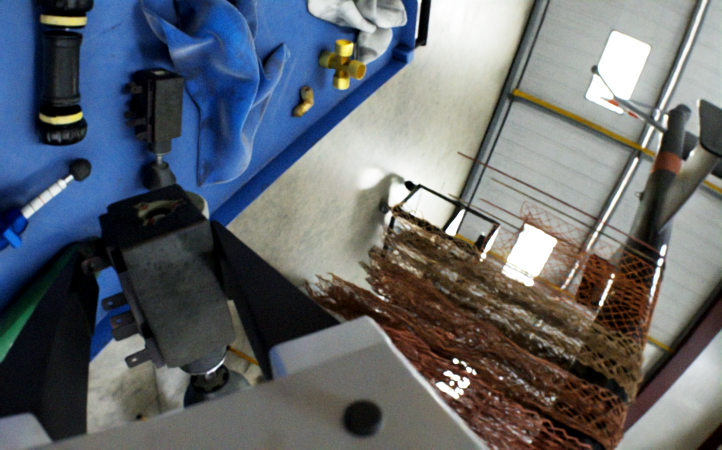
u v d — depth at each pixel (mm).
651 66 5117
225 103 413
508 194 6974
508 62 5909
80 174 305
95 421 1641
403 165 3813
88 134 320
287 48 497
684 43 4684
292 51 508
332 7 503
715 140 1445
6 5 209
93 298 133
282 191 2235
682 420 6188
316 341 85
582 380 1412
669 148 2359
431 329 1563
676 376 5915
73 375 94
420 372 1393
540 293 1608
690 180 1654
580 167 6174
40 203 285
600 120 5786
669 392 6257
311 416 58
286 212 2377
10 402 66
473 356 1429
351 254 3711
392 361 69
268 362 96
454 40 3446
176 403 2232
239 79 394
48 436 66
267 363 98
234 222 1983
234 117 414
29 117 264
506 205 7054
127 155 368
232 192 540
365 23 551
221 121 437
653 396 6239
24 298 300
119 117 341
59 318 96
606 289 1679
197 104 417
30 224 302
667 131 2520
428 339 1507
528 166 6638
